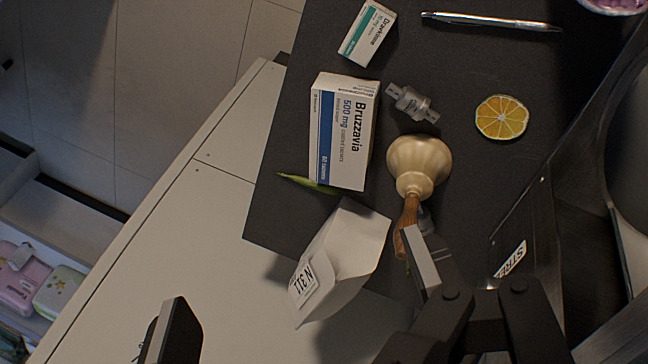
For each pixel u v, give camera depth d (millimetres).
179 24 1664
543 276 448
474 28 493
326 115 562
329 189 672
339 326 936
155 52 1765
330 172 611
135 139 2072
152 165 2141
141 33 1729
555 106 517
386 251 728
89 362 751
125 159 2169
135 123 2014
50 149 2294
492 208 627
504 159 578
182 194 1067
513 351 132
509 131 551
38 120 2190
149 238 963
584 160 530
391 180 646
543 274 450
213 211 1057
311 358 873
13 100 2159
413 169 566
